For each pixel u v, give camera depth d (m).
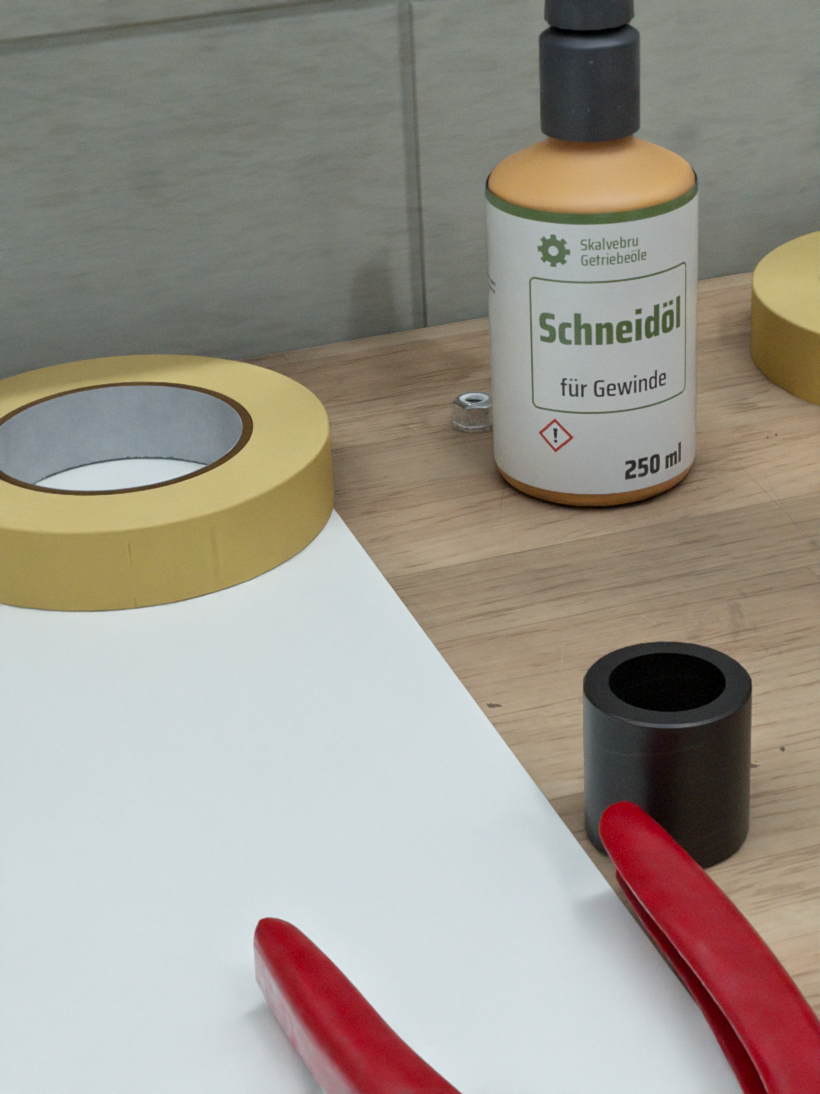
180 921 0.532
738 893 0.532
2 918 0.536
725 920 0.487
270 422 0.715
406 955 0.517
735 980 0.470
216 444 0.742
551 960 0.513
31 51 0.764
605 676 0.542
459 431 0.767
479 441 0.759
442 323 0.855
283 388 0.738
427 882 0.541
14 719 0.615
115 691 0.625
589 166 0.674
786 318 0.773
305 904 0.535
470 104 0.822
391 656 0.635
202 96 0.789
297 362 0.826
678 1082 0.475
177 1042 0.494
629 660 0.549
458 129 0.825
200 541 0.664
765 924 0.522
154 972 0.515
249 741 0.600
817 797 0.566
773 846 0.548
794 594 0.657
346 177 0.819
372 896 0.537
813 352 0.766
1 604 0.673
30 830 0.568
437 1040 0.490
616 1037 0.488
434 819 0.564
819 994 0.499
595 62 0.662
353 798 0.574
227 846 0.558
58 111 0.775
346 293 0.837
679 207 0.675
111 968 0.517
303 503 0.689
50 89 0.771
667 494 0.718
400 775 0.582
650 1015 0.494
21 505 0.671
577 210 0.666
